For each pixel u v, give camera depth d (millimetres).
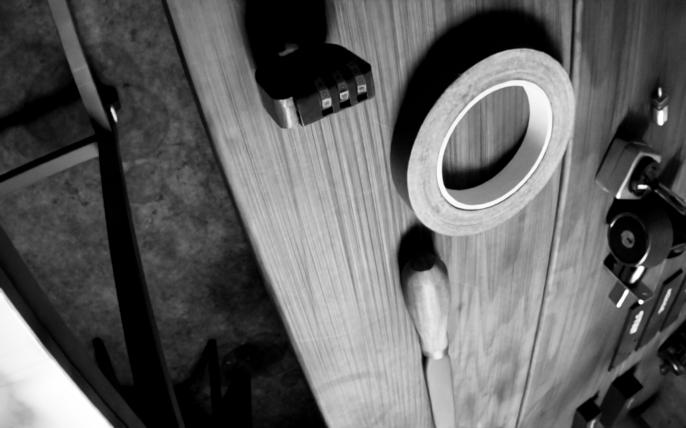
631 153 359
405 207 316
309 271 312
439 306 337
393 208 312
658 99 364
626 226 411
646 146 375
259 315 1644
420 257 327
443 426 511
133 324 575
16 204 1094
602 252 467
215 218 1372
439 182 290
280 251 294
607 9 297
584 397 714
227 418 60
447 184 321
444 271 328
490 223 329
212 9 204
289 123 202
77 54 802
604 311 552
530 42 285
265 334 1706
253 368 1779
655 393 994
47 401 247
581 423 728
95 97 859
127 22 998
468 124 300
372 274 337
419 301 332
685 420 927
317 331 347
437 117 262
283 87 201
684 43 352
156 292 1421
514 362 511
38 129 1029
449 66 260
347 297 340
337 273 323
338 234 305
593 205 412
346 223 303
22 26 894
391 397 441
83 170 1133
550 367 569
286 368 1855
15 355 222
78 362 277
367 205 302
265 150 254
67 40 780
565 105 299
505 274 407
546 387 603
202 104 228
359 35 240
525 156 324
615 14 302
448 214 307
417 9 244
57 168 896
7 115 977
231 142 243
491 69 259
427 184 285
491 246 377
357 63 206
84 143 906
